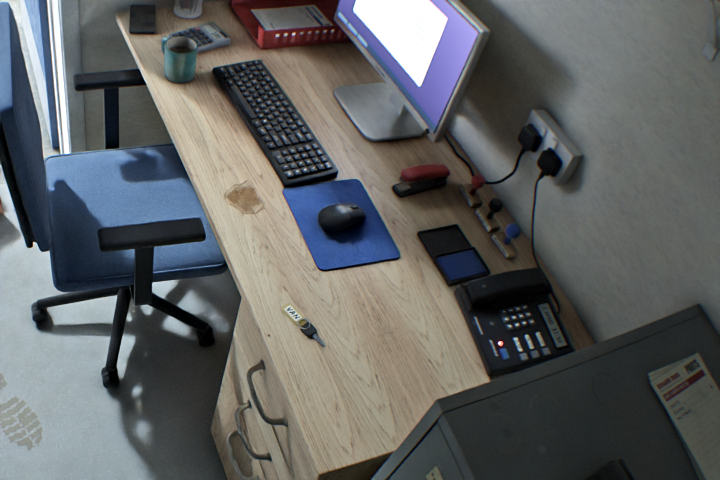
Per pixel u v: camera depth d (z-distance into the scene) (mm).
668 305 1006
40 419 1936
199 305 2166
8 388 1992
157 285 2209
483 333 1207
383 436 1118
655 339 886
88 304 2165
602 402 826
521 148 1275
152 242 1444
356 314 1263
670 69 880
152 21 1812
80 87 1753
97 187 1812
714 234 869
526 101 1283
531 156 1314
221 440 1783
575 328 1245
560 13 1104
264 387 1346
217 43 1740
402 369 1194
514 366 1160
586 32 1053
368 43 1518
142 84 1775
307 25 1820
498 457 785
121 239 1441
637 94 974
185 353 2065
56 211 1773
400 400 1158
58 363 2042
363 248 1351
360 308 1271
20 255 2278
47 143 2597
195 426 1927
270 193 1440
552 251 1313
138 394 1985
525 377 852
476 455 788
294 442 1232
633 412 814
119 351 2068
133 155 1882
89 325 2120
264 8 1877
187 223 1468
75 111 2149
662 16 859
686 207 922
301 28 1715
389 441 1113
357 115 1584
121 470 1850
